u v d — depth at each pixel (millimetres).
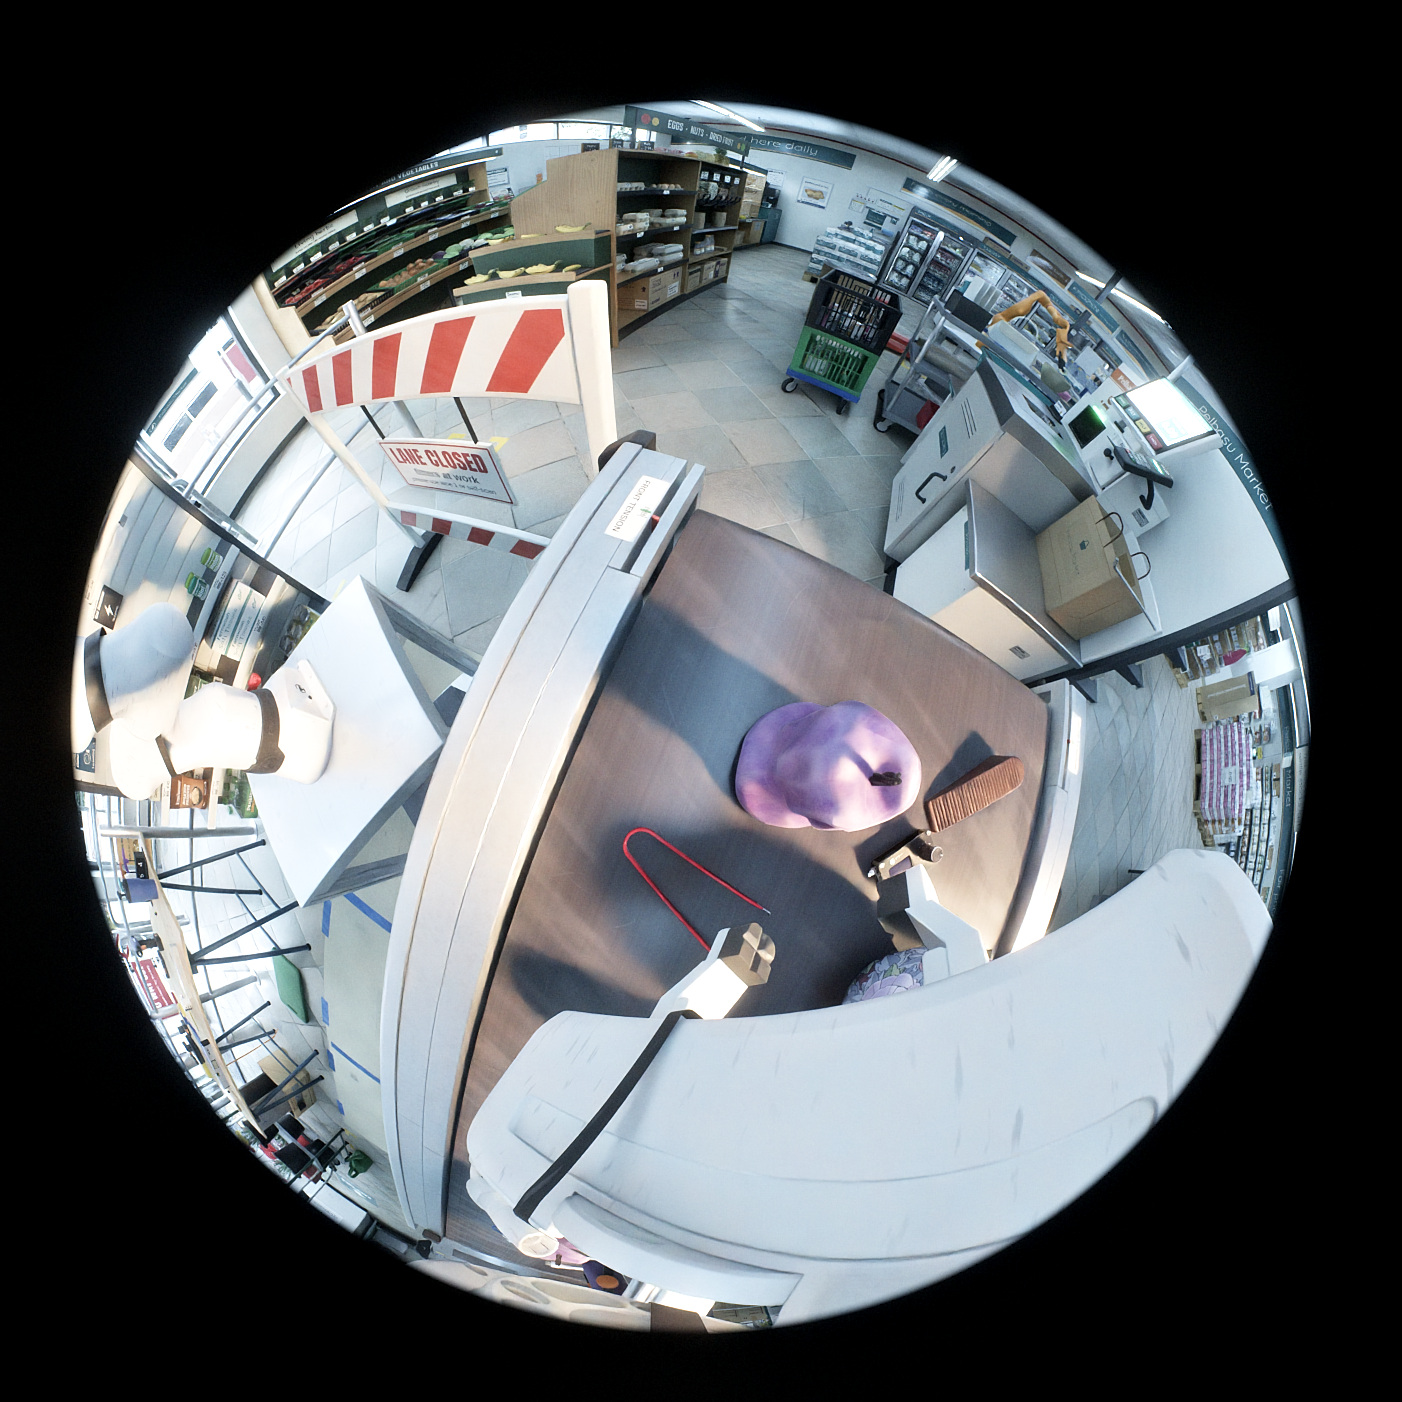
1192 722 1761
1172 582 356
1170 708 1620
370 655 435
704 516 305
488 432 1292
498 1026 215
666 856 255
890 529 1195
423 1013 194
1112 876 1222
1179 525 277
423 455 567
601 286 207
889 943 255
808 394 1508
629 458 287
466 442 518
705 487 1306
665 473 291
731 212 997
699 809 262
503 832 231
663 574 290
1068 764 285
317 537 1132
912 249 1645
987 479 696
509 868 227
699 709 274
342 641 432
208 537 349
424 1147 142
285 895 854
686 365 1474
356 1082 681
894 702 290
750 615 290
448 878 220
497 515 1213
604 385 352
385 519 1175
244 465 903
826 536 1316
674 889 251
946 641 307
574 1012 104
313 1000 764
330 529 1145
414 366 306
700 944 245
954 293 582
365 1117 603
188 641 121
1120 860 1250
